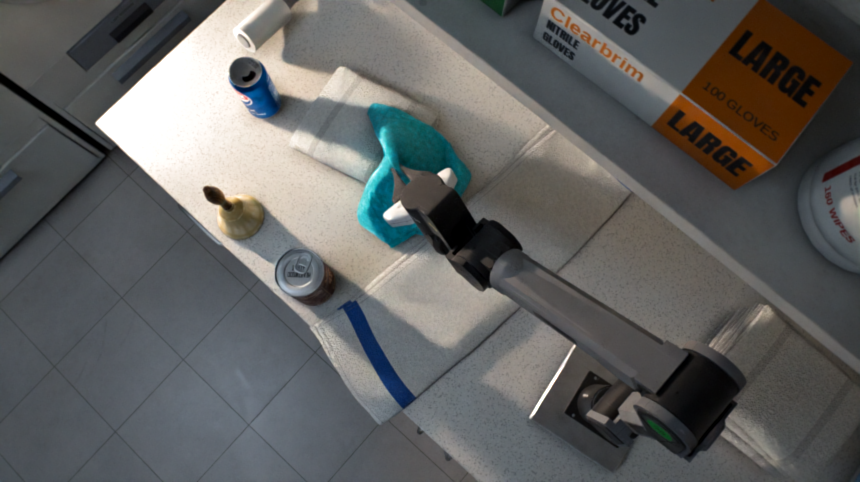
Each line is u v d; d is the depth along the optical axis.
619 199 0.985
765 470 0.876
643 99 0.505
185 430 1.779
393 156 0.878
